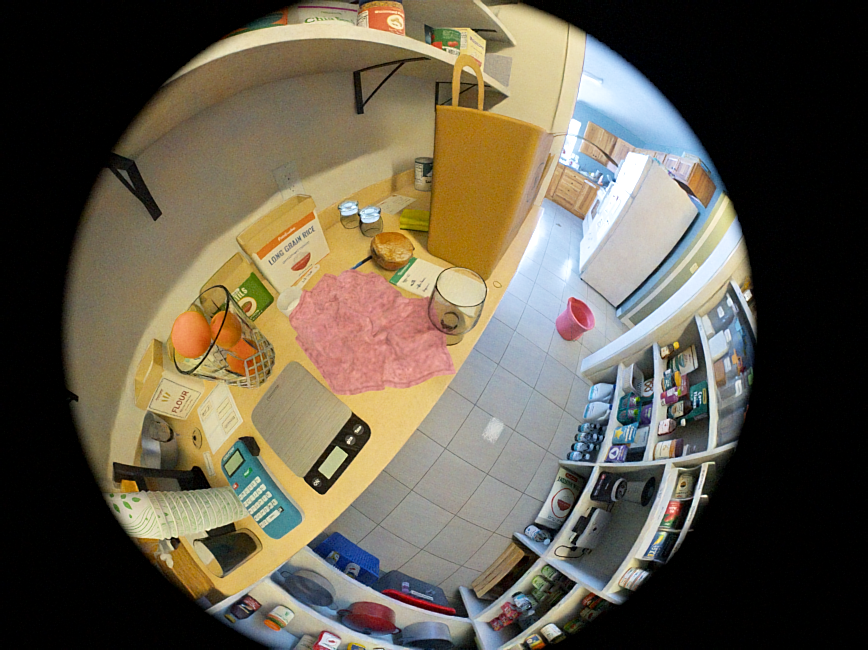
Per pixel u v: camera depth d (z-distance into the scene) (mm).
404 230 545
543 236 2060
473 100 438
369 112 353
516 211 272
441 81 340
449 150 244
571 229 2274
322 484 240
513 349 1339
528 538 631
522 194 240
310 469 252
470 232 365
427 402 325
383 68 198
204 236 256
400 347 327
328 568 393
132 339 141
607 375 1002
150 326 193
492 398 1182
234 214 296
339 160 429
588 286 1674
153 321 200
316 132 307
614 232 1046
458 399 1188
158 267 174
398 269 456
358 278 440
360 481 260
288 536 186
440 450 1042
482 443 1050
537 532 599
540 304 1532
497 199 272
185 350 174
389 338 332
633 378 750
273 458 265
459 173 274
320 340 344
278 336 385
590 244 1493
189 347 178
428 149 661
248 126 167
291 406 299
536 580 255
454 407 1165
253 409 290
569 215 2553
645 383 654
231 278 291
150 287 169
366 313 390
